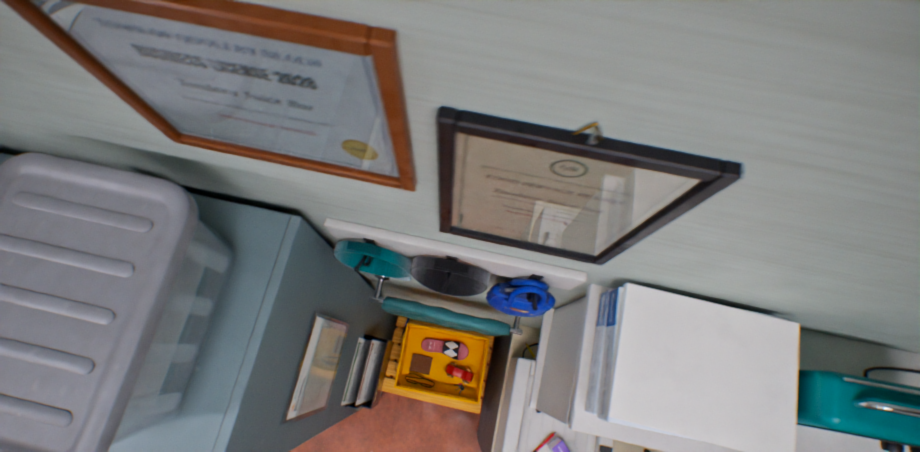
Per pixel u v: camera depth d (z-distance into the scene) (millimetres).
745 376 675
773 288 621
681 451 752
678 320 698
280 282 716
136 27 337
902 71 232
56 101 539
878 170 316
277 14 287
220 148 521
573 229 546
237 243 730
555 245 622
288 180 635
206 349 685
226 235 734
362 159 482
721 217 443
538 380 1146
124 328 497
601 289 827
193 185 780
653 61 264
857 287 546
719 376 675
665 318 699
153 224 534
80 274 518
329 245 928
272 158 517
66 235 531
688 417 660
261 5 289
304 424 1025
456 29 274
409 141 414
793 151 316
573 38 260
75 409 478
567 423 851
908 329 666
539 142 353
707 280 653
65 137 673
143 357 508
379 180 509
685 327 695
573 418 767
